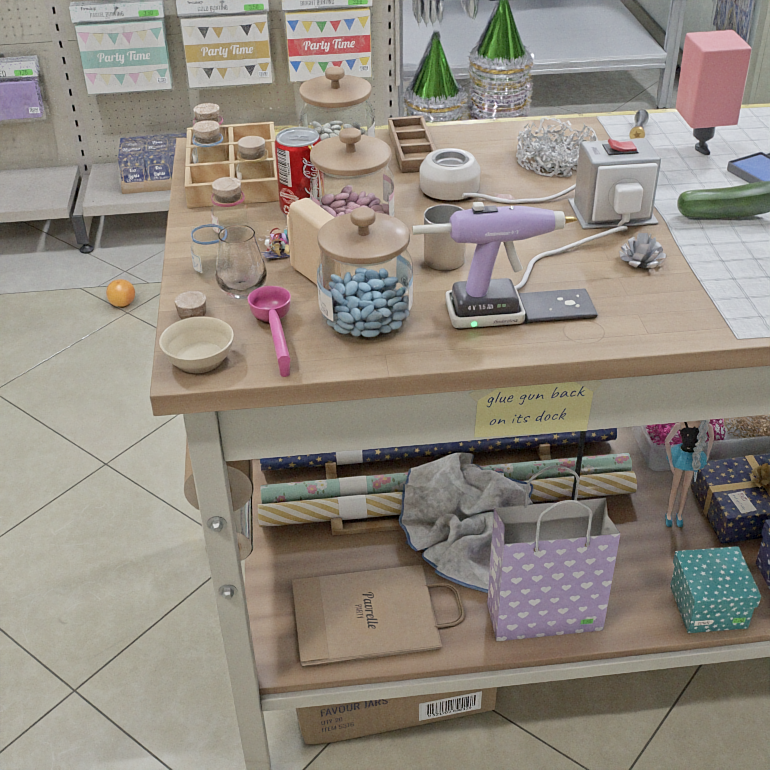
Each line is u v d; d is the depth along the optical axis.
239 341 1.295
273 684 1.659
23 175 3.264
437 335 1.299
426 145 1.677
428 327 1.312
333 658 1.685
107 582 2.172
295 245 1.388
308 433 1.326
